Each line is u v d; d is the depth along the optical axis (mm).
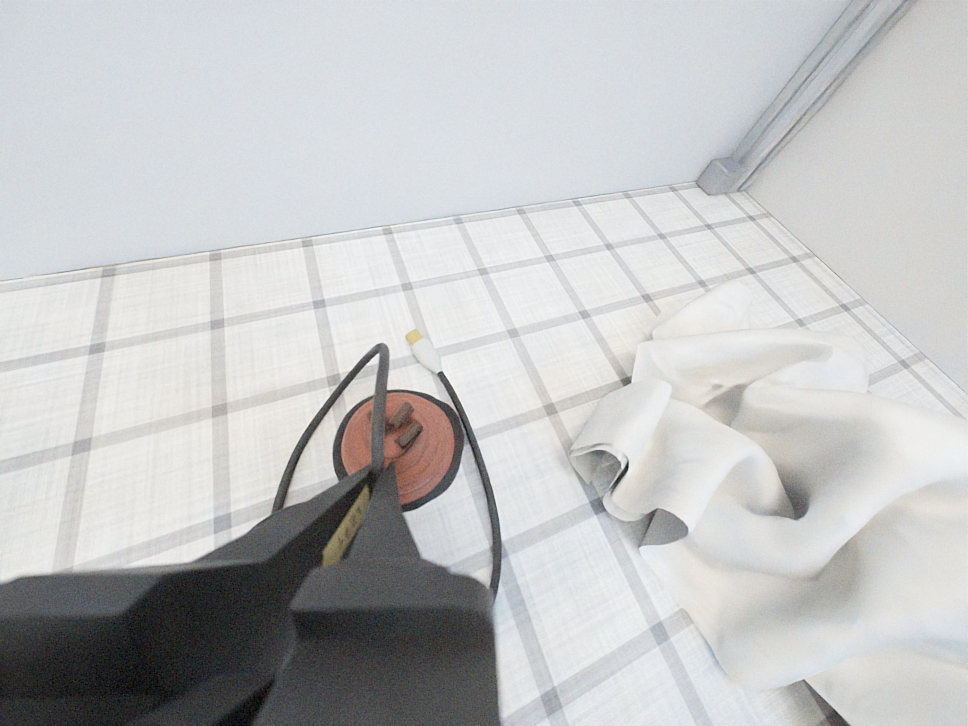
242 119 175
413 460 127
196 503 159
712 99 273
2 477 154
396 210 257
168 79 153
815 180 307
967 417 247
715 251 306
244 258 233
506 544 168
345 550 95
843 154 285
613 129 264
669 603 164
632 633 156
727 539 149
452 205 272
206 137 176
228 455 171
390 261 249
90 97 149
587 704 142
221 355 196
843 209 295
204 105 165
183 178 189
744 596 158
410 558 64
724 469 133
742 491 159
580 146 267
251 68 160
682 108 270
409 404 133
